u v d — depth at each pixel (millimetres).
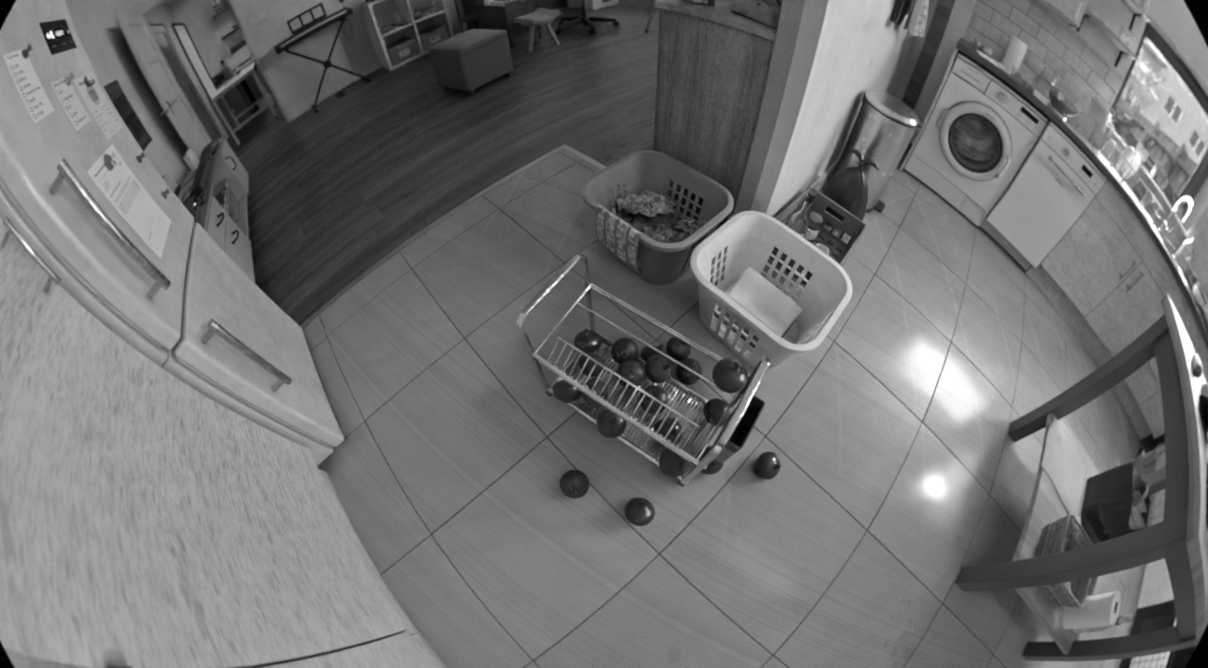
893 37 1069
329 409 1056
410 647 619
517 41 2840
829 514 900
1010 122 951
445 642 772
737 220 1102
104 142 250
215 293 677
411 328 1281
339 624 491
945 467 907
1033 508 564
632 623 803
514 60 2542
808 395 1087
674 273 1253
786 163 1039
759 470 942
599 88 2138
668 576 863
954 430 964
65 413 137
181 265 543
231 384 609
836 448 995
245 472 549
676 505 958
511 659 755
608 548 910
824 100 936
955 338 1144
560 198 1576
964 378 1055
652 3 3546
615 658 755
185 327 487
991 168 1183
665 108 1245
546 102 2067
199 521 340
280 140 2432
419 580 861
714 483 980
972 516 800
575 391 996
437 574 873
